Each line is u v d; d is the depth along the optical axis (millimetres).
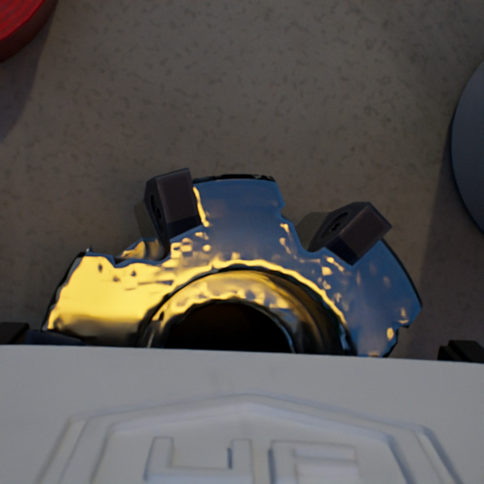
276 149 223
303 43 225
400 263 176
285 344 191
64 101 214
